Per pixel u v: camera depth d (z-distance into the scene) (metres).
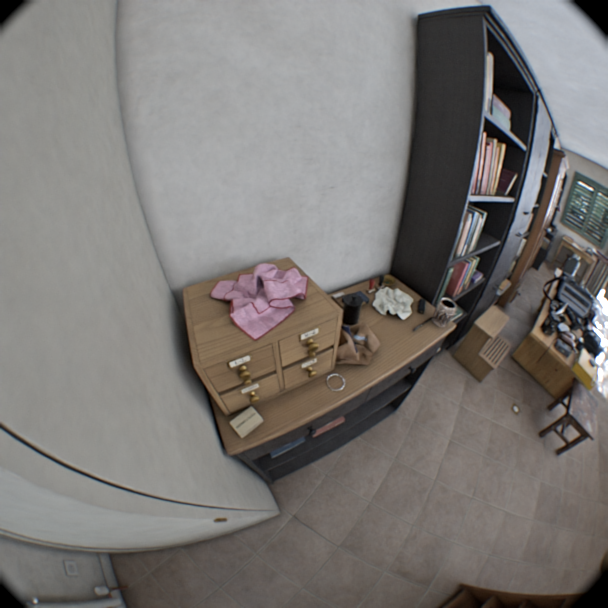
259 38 0.328
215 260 0.668
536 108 0.495
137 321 0.287
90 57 0.113
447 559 0.565
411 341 0.750
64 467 0.065
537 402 1.164
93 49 0.111
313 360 0.587
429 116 0.581
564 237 2.524
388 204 0.860
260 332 0.474
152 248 0.512
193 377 0.545
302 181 0.647
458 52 0.335
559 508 0.458
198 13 0.222
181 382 0.413
